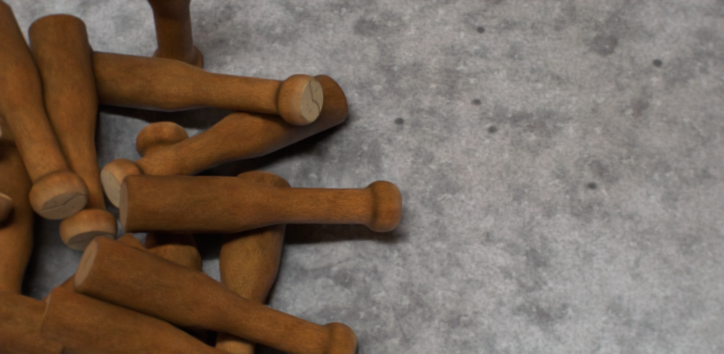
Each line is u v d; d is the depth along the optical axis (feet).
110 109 2.982
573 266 2.821
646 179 2.926
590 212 2.884
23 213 2.652
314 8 3.126
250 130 2.815
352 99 3.008
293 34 3.090
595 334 2.748
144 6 3.119
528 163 2.939
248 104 2.788
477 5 3.140
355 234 2.846
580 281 2.805
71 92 2.775
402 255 2.825
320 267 2.807
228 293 2.573
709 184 2.923
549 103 3.014
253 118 2.822
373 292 2.783
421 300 2.776
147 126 2.862
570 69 3.060
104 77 2.890
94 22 3.094
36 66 2.785
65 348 2.457
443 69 3.052
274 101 2.758
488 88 3.030
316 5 3.131
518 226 2.864
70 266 2.796
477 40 3.093
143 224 2.617
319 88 2.778
